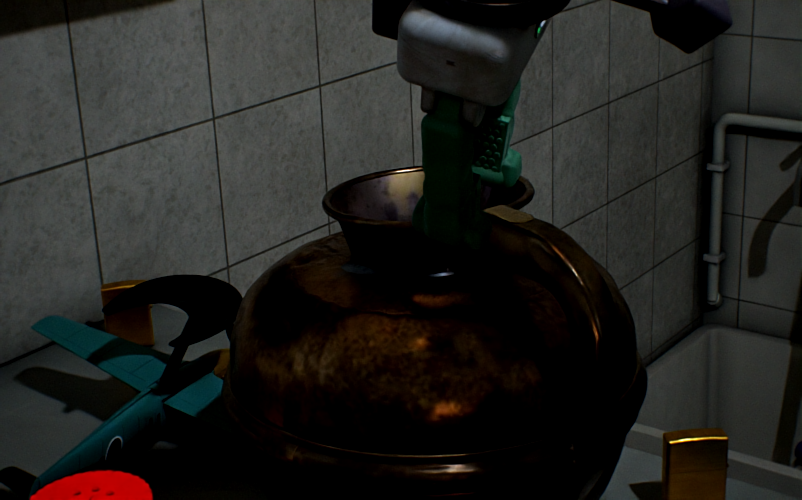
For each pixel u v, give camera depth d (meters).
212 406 0.891
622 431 0.678
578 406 0.621
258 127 1.242
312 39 1.282
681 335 2.142
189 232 1.193
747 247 2.112
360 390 0.623
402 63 0.505
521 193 0.699
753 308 2.138
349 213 0.719
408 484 0.622
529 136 1.644
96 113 1.082
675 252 2.064
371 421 0.624
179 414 0.908
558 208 1.736
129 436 0.863
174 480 0.864
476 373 0.620
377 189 0.738
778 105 2.006
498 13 0.484
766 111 2.021
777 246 2.078
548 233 0.622
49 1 1.025
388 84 1.392
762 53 1.997
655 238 1.995
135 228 1.140
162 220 1.164
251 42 1.214
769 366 2.120
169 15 1.127
